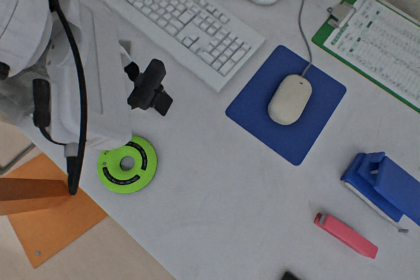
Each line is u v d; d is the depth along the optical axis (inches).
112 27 10.17
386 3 18.90
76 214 37.70
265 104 15.23
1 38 5.21
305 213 13.41
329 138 14.94
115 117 8.40
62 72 7.07
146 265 36.63
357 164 13.81
